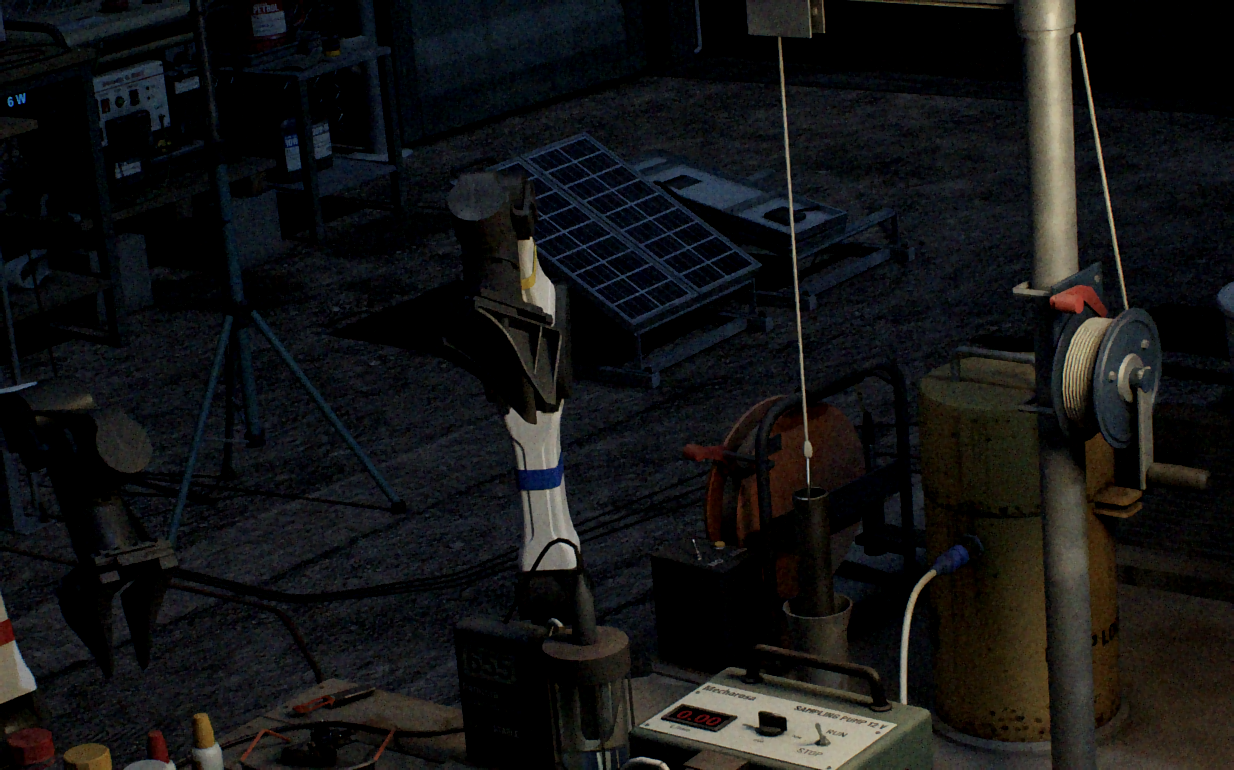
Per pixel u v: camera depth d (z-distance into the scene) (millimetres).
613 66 9252
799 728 2717
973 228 7246
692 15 9572
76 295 6737
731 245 6565
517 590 3205
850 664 2754
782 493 3663
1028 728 3308
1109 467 3275
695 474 5665
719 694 2808
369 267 7382
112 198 7214
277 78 7560
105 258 6803
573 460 5807
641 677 3599
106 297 6842
